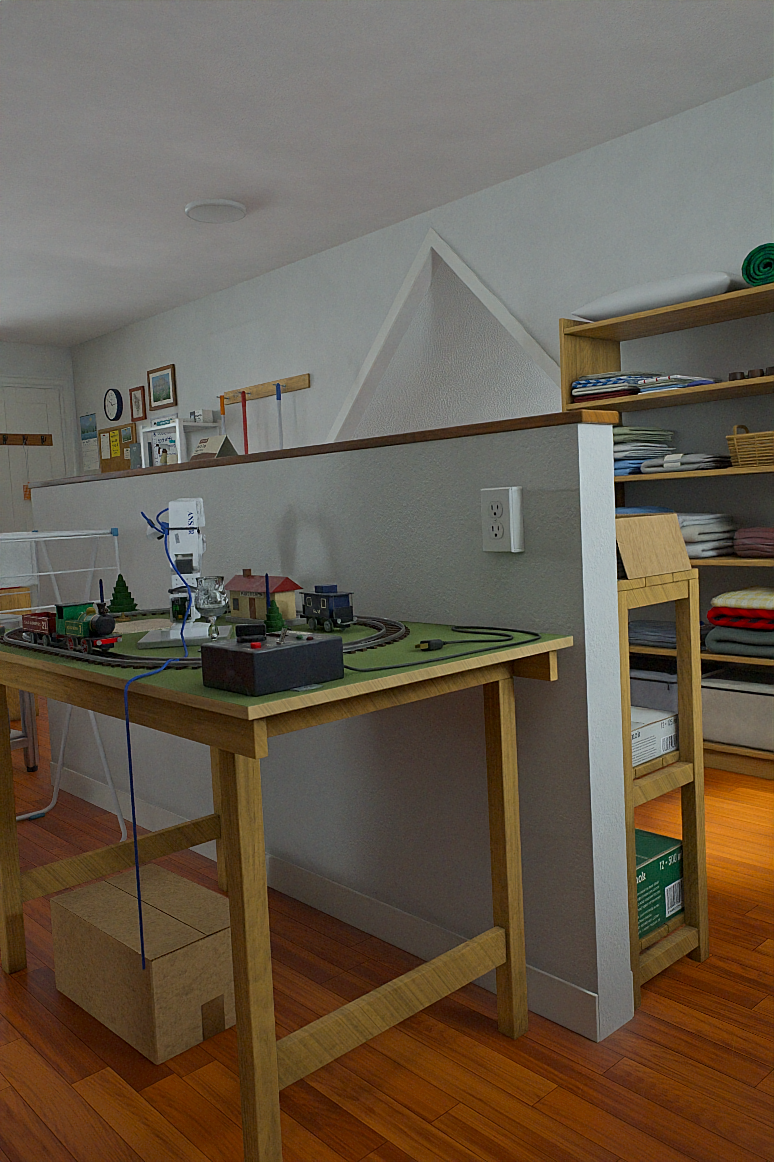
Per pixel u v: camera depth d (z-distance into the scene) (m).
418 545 1.857
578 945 1.644
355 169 3.838
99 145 3.474
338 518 2.037
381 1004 1.437
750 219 3.284
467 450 1.737
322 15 2.640
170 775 2.713
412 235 4.515
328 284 5.013
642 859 1.823
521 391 5.712
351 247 4.850
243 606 1.964
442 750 1.857
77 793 3.204
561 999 1.674
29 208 4.131
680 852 1.897
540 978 1.706
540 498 1.619
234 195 4.080
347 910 2.122
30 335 6.913
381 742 1.995
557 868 1.664
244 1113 1.293
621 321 3.264
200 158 3.642
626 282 3.668
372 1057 1.613
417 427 5.400
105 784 3.049
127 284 5.539
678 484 3.575
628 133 3.608
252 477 2.270
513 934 1.633
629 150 3.611
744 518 3.391
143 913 1.797
